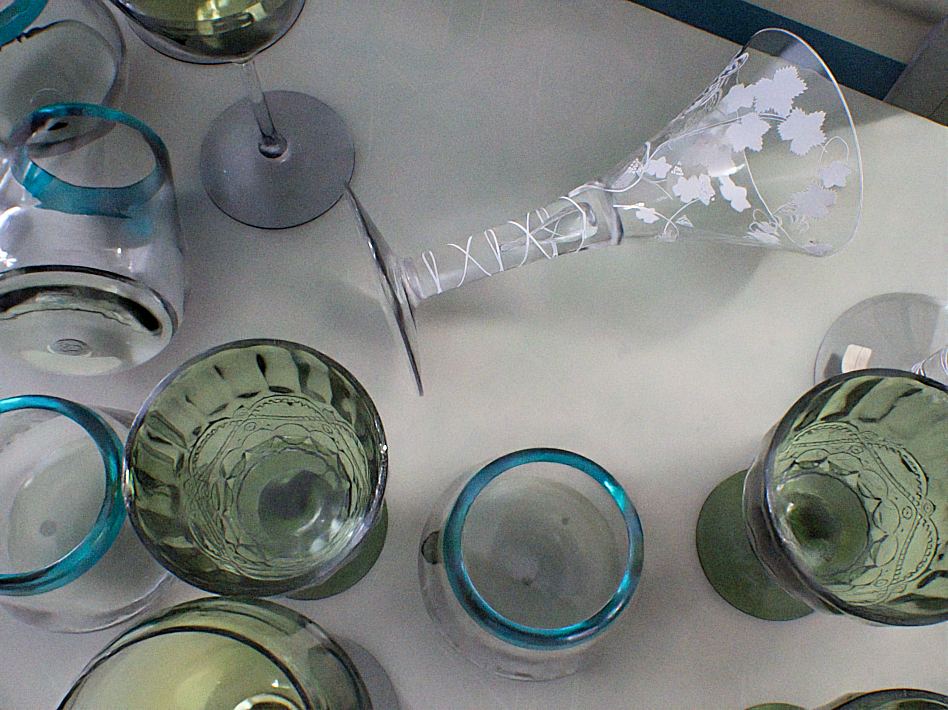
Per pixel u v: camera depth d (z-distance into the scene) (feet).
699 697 1.505
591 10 1.840
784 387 1.647
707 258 1.708
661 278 1.695
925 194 1.755
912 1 1.726
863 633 1.539
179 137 1.741
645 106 1.787
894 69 1.902
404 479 1.584
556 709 1.494
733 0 1.920
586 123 1.774
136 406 1.604
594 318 1.671
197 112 1.756
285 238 1.694
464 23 1.824
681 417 1.627
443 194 1.726
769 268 1.706
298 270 1.678
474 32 1.819
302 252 1.687
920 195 1.754
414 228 1.706
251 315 1.653
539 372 1.641
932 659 1.532
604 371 1.645
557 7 1.840
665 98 1.793
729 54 1.823
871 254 1.719
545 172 1.744
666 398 1.635
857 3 1.822
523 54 1.809
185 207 1.704
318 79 1.782
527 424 1.616
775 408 1.636
